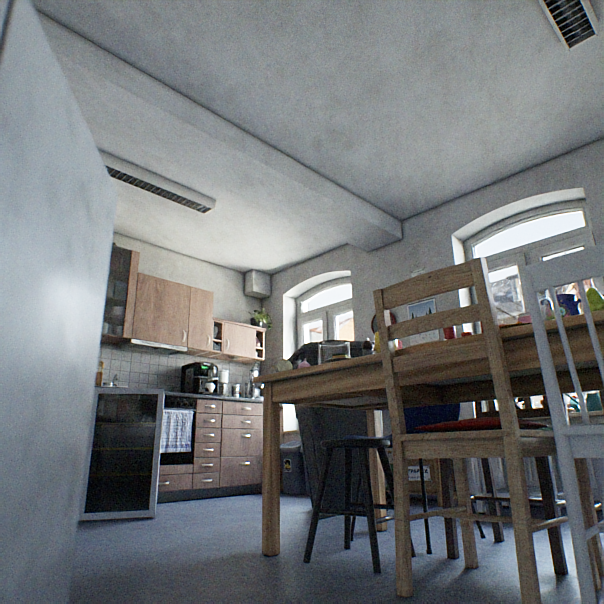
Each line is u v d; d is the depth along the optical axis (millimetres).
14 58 447
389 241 4706
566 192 3664
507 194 3956
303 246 5256
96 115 2885
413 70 2844
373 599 1323
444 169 3858
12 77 445
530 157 3720
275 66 2796
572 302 1431
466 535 1670
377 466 2501
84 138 649
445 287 1432
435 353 1436
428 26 2550
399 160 3727
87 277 678
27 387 494
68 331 608
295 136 3420
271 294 5991
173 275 5233
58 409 581
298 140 3464
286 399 2011
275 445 2030
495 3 2426
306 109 3152
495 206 4012
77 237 632
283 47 2665
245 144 3317
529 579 1121
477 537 2213
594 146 3533
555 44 2680
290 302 5878
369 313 4765
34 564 523
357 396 1950
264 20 2496
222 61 2753
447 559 1784
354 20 2506
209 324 5016
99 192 724
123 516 3006
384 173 3898
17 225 462
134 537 2387
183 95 3003
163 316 4640
